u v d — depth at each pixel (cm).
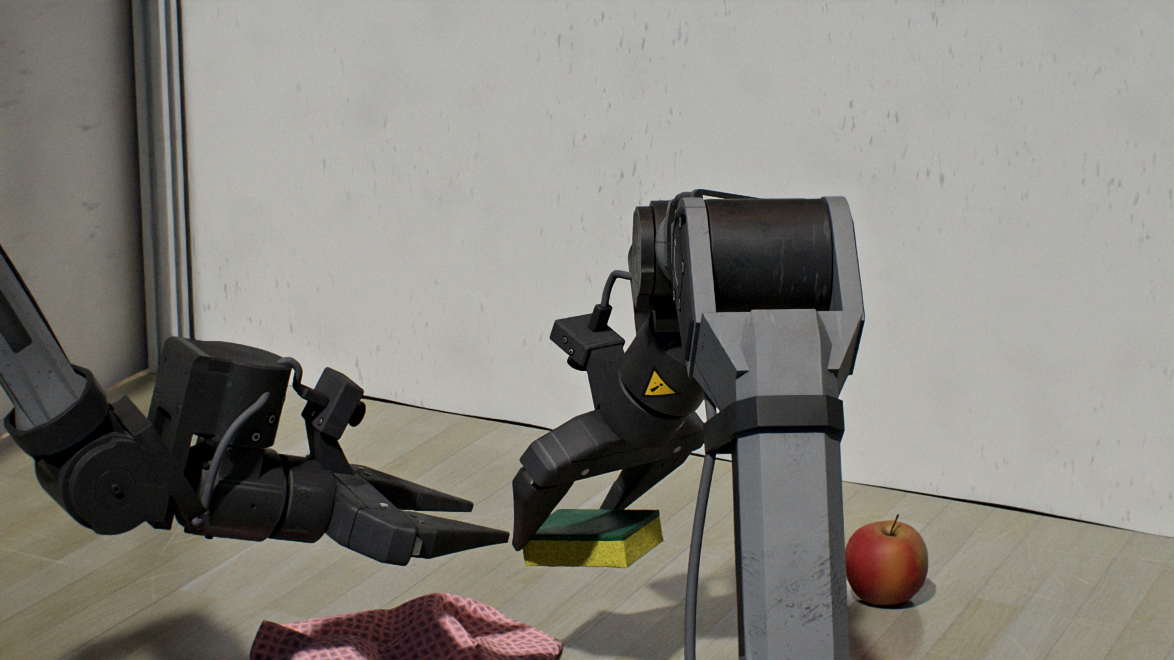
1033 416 188.7
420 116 206.7
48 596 171.8
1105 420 185.7
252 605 170.6
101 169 213.7
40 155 205.0
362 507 143.4
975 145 184.8
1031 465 189.9
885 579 169.2
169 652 162.6
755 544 106.4
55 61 204.8
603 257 202.0
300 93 211.5
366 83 208.6
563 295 204.7
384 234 211.9
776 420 106.7
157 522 139.9
